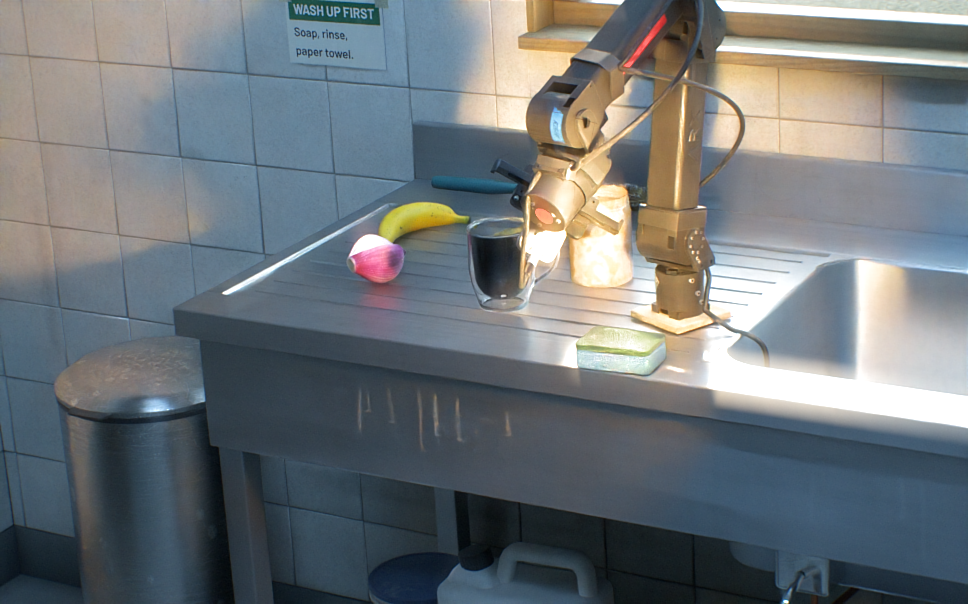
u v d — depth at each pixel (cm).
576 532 362.0
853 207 317.0
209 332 300.8
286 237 372.9
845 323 306.3
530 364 276.1
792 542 266.5
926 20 312.8
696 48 258.7
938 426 250.8
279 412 300.6
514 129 342.8
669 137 278.3
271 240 374.7
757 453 265.1
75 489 364.9
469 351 280.5
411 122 353.4
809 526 264.7
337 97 358.8
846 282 304.6
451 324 291.7
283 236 373.2
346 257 320.4
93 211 392.8
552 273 308.2
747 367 269.9
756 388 263.2
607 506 278.4
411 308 298.5
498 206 336.7
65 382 363.2
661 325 284.5
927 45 312.8
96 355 371.5
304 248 323.8
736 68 321.8
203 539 361.9
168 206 383.8
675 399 267.1
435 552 348.8
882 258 303.8
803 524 265.0
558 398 277.0
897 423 253.2
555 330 287.3
